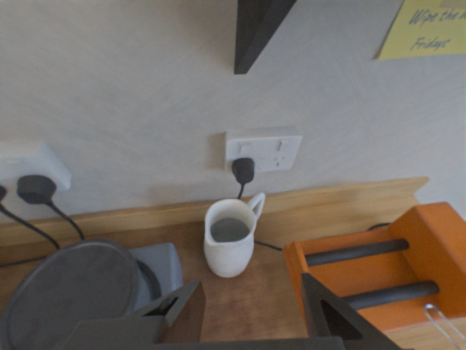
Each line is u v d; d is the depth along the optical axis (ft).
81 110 0.900
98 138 1.013
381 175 1.710
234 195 1.559
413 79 1.074
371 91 1.083
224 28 0.767
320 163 1.454
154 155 1.151
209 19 0.740
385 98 1.133
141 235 1.549
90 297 0.739
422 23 0.874
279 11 0.473
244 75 0.909
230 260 1.186
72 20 0.683
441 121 1.349
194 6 0.707
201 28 0.755
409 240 1.393
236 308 1.315
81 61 0.768
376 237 1.520
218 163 1.283
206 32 0.767
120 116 0.950
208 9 0.719
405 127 1.332
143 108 0.941
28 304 0.717
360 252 1.334
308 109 1.100
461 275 1.133
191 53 0.810
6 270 1.358
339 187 1.684
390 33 0.876
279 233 1.634
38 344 0.659
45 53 0.735
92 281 0.769
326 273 1.347
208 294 1.351
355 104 1.128
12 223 1.335
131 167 1.186
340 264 1.387
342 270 1.365
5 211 1.079
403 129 1.343
